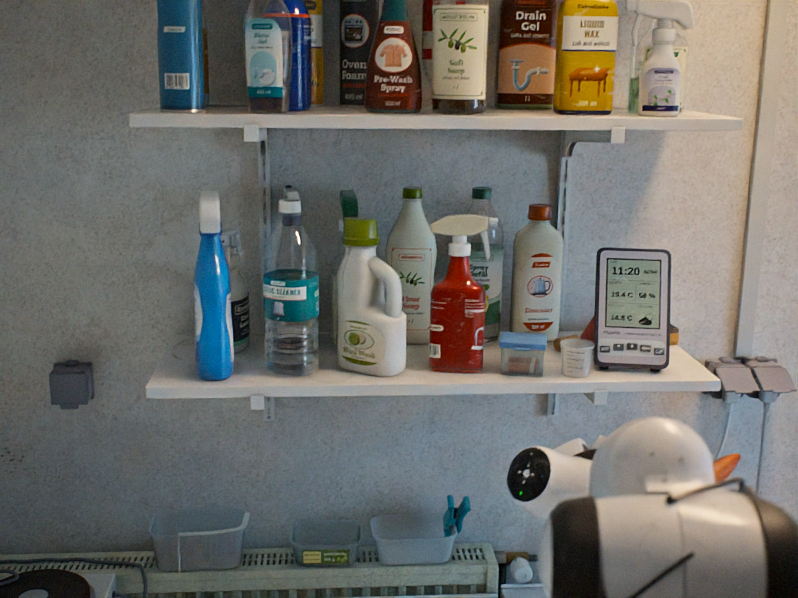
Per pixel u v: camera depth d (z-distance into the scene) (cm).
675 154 172.6
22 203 166.2
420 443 182.1
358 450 181.5
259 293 173.0
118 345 173.4
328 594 176.9
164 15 134.2
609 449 89.0
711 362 180.9
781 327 181.9
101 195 166.9
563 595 77.9
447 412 181.0
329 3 162.2
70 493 179.3
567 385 149.4
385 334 148.2
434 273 174.5
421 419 181.0
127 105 163.7
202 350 146.3
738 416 185.6
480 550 183.6
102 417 176.3
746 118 172.0
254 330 174.6
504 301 176.7
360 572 175.9
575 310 178.1
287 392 146.3
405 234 162.7
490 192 163.1
